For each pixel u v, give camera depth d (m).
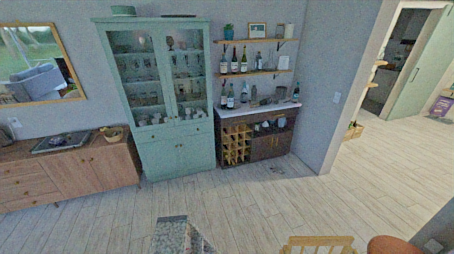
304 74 2.472
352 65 1.821
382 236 1.206
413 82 3.566
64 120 2.043
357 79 1.844
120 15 1.489
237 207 2.129
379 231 1.858
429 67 3.485
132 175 2.181
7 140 1.880
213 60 2.217
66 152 1.792
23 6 1.514
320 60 2.180
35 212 2.109
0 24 1.507
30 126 1.970
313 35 2.214
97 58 1.849
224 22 2.043
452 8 2.897
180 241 1.072
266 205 2.148
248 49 2.282
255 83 2.556
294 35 2.376
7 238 1.849
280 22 2.235
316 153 2.517
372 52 1.726
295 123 2.839
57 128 2.062
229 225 1.939
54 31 1.630
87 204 2.195
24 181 1.819
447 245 1.370
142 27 1.530
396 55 4.651
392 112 3.863
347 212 2.052
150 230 1.901
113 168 2.054
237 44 2.209
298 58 2.527
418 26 4.088
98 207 2.156
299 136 2.802
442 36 3.165
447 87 4.032
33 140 1.996
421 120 3.990
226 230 1.890
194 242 1.280
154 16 1.820
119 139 1.979
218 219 1.999
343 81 1.944
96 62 1.863
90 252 1.722
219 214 2.053
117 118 2.212
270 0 2.075
